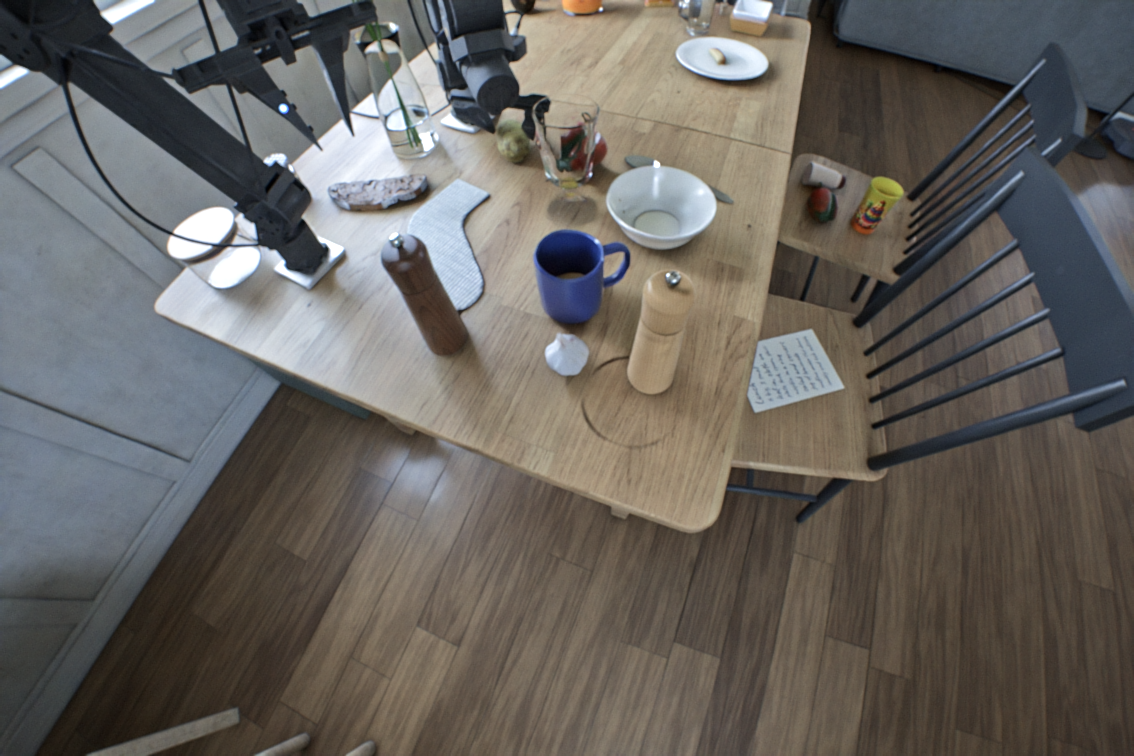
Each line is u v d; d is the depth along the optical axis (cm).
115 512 94.9
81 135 33.4
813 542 111.3
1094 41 191.7
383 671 97.5
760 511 115.8
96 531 91.4
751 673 96.8
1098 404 40.3
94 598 93.7
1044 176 51.4
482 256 61.0
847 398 81.2
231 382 119.2
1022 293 152.7
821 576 107.0
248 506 116.7
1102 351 41.5
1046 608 100.0
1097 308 43.2
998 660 94.9
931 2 209.7
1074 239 47.0
